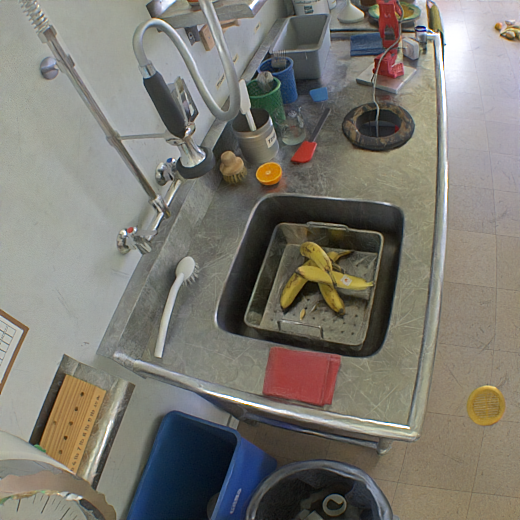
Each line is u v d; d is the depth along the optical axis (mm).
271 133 1073
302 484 1101
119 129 788
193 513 1194
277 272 1086
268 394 755
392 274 996
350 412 698
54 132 631
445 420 1370
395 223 979
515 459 1187
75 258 726
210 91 1101
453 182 1975
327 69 1325
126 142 810
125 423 913
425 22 1355
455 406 1388
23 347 619
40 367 658
